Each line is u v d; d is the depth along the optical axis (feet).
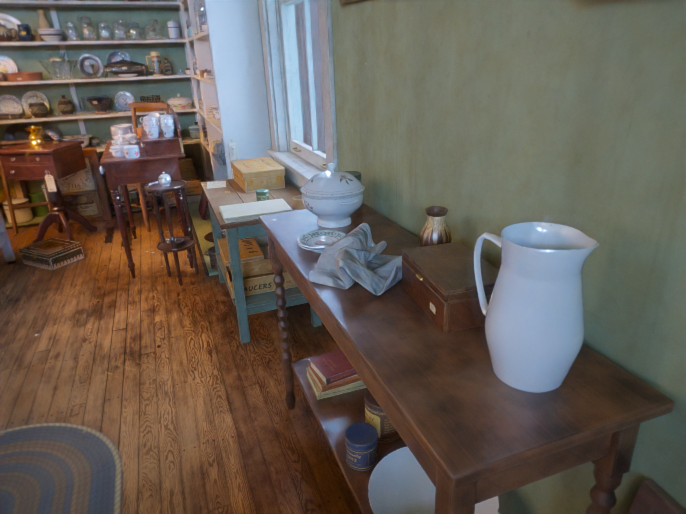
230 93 9.630
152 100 14.160
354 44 5.426
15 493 5.257
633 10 2.359
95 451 5.750
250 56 9.527
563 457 2.491
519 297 2.332
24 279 10.442
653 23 2.280
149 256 11.384
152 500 5.100
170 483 5.289
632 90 2.426
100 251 11.803
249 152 10.155
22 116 13.236
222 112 9.700
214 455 5.626
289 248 4.494
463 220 3.989
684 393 2.446
